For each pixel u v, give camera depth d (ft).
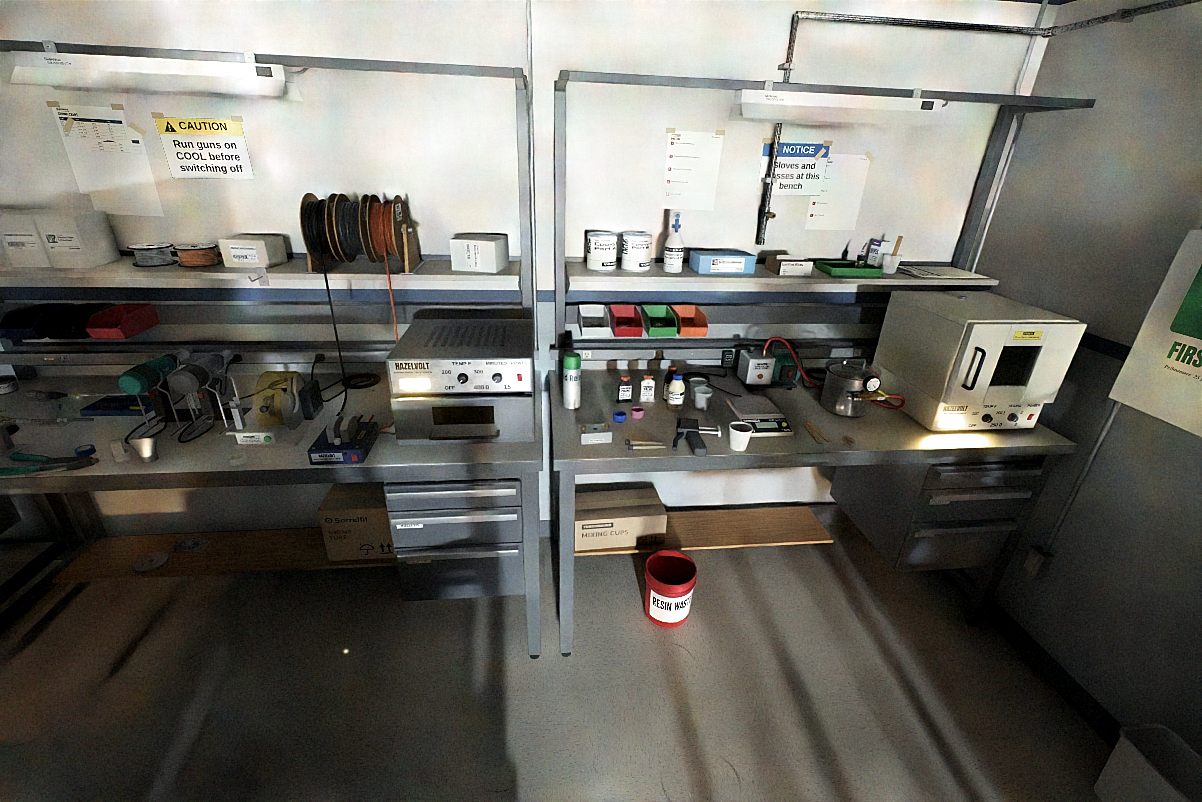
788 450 5.616
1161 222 5.274
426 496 5.310
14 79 4.403
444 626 7.006
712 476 8.592
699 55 6.059
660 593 6.874
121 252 6.221
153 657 6.445
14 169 5.783
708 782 5.363
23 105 5.556
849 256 7.277
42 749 5.441
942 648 6.954
